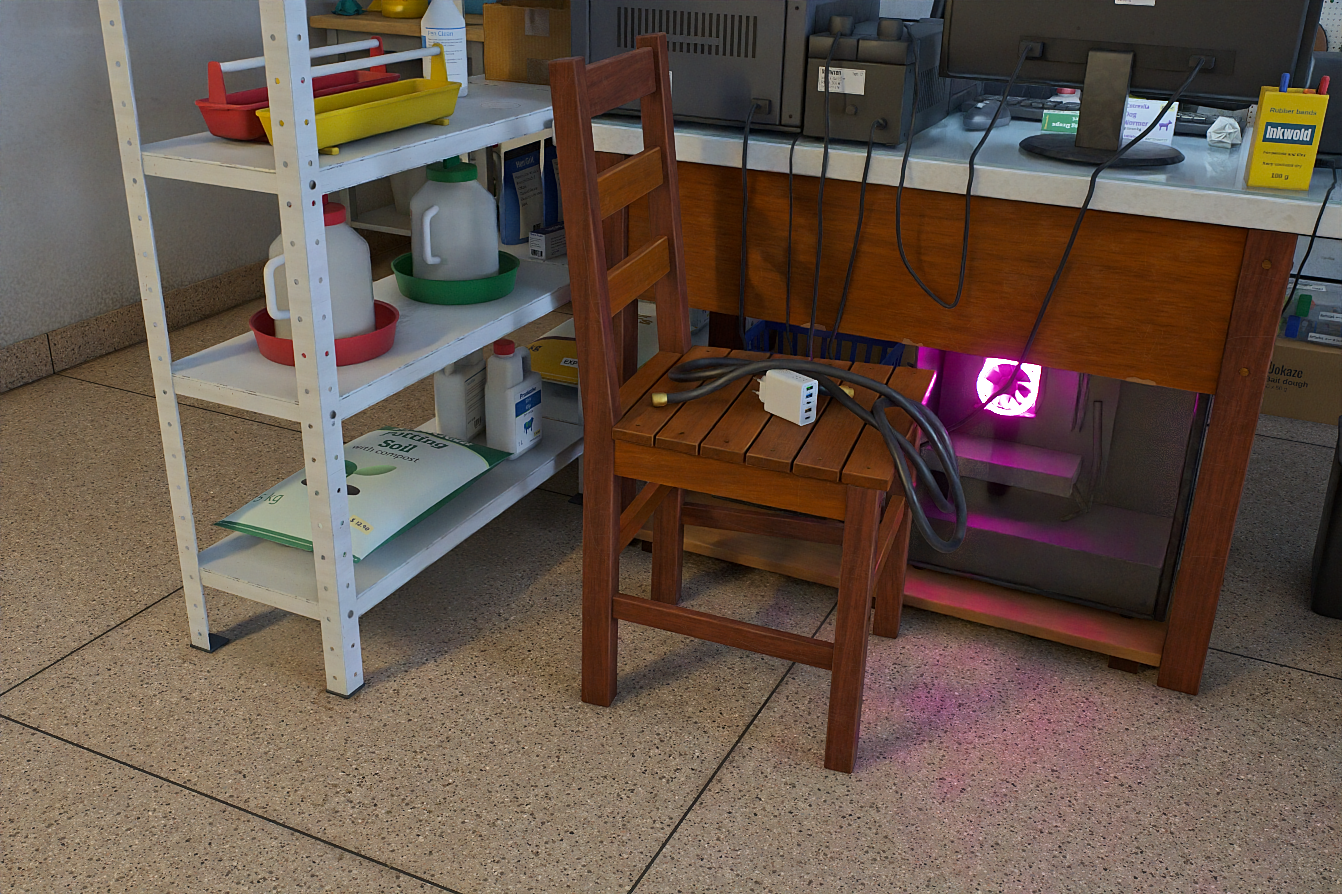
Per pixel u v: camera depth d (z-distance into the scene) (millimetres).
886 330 1972
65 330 3082
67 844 1600
